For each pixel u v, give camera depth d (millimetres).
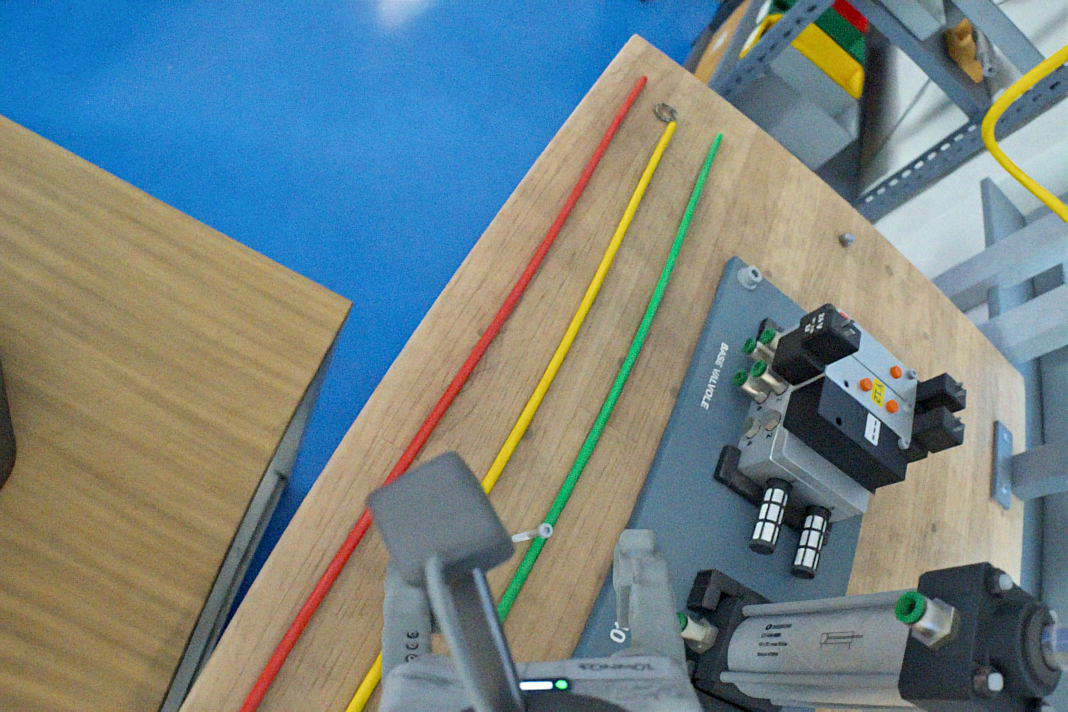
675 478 369
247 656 249
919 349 551
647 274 431
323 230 1321
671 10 2252
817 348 342
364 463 307
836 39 1312
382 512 135
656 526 352
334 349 538
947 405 368
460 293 365
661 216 458
